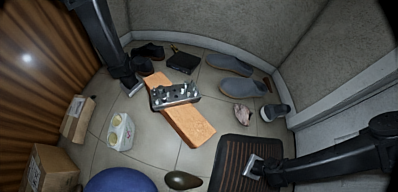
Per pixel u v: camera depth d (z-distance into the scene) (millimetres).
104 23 82
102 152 202
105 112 277
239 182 222
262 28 346
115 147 173
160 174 219
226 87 374
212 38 527
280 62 483
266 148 295
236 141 302
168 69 431
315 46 159
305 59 254
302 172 68
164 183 205
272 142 314
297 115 310
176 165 242
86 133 211
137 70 369
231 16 356
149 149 253
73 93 227
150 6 345
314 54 181
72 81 207
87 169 144
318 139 168
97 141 215
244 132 327
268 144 306
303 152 234
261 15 277
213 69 479
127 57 224
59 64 113
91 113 252
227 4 295
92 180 79
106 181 91
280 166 128
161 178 212
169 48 534
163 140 276
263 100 434
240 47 526
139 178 154
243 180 225
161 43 563
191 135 202
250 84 361
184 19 434
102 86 329
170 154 257
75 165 123
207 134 209
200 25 459
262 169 186
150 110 318
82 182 105
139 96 338
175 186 160
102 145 215
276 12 214
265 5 213
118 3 237
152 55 425
